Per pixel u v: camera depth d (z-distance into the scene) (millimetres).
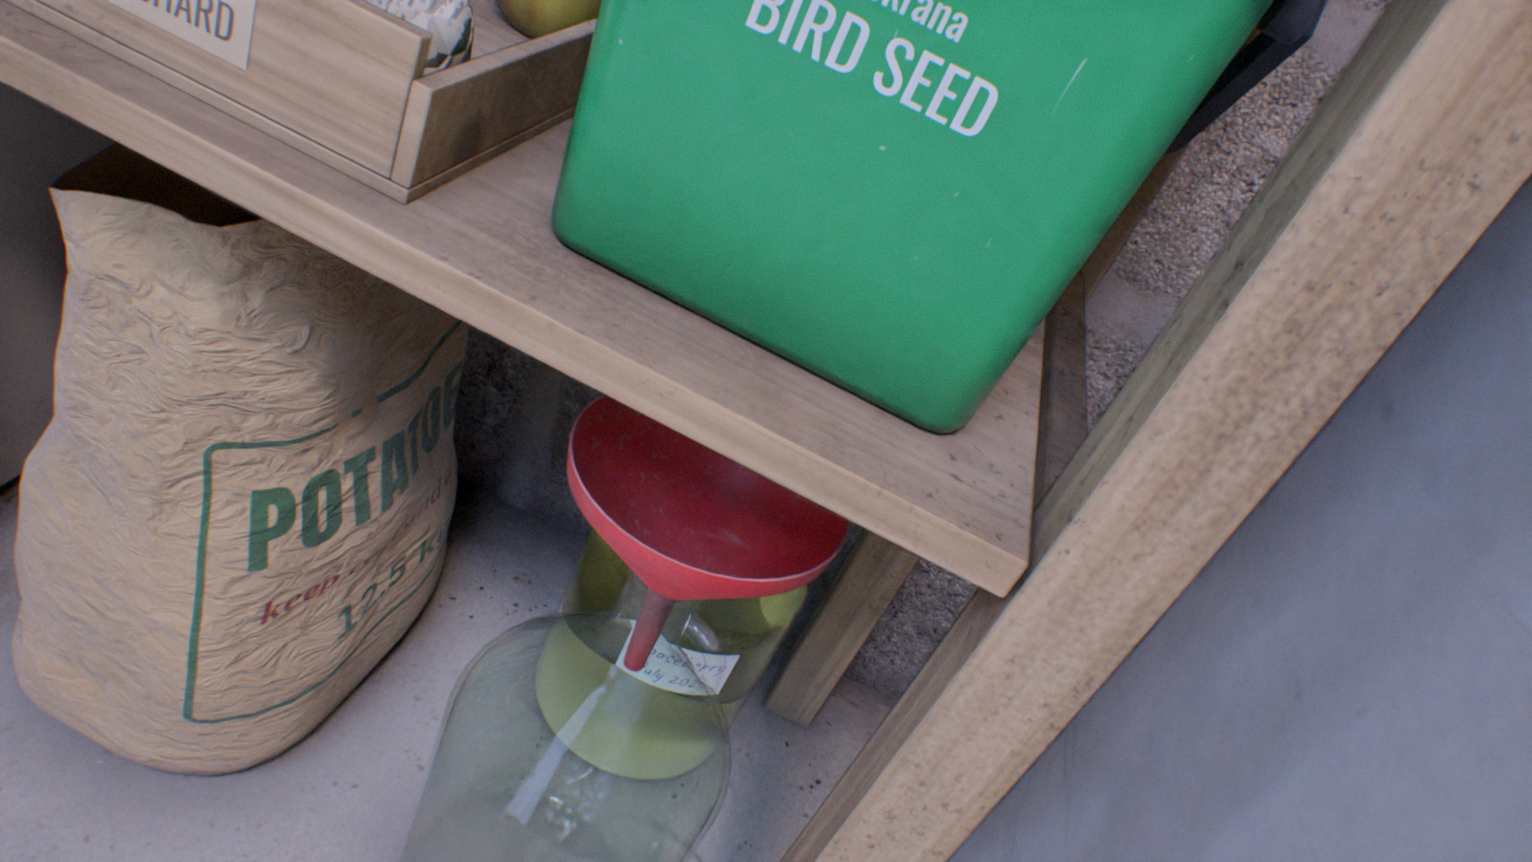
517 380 935
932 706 386
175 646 584
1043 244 335
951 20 307
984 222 336
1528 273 392
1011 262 341
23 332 713
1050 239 334
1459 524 363
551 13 517
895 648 967
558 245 390
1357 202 267
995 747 385
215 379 516
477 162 413
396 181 366
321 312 537
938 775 399
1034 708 371
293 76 357
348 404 586
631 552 442
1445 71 247
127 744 629
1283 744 401
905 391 377
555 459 965
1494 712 305
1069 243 335
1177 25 291
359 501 635
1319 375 290
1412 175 260
